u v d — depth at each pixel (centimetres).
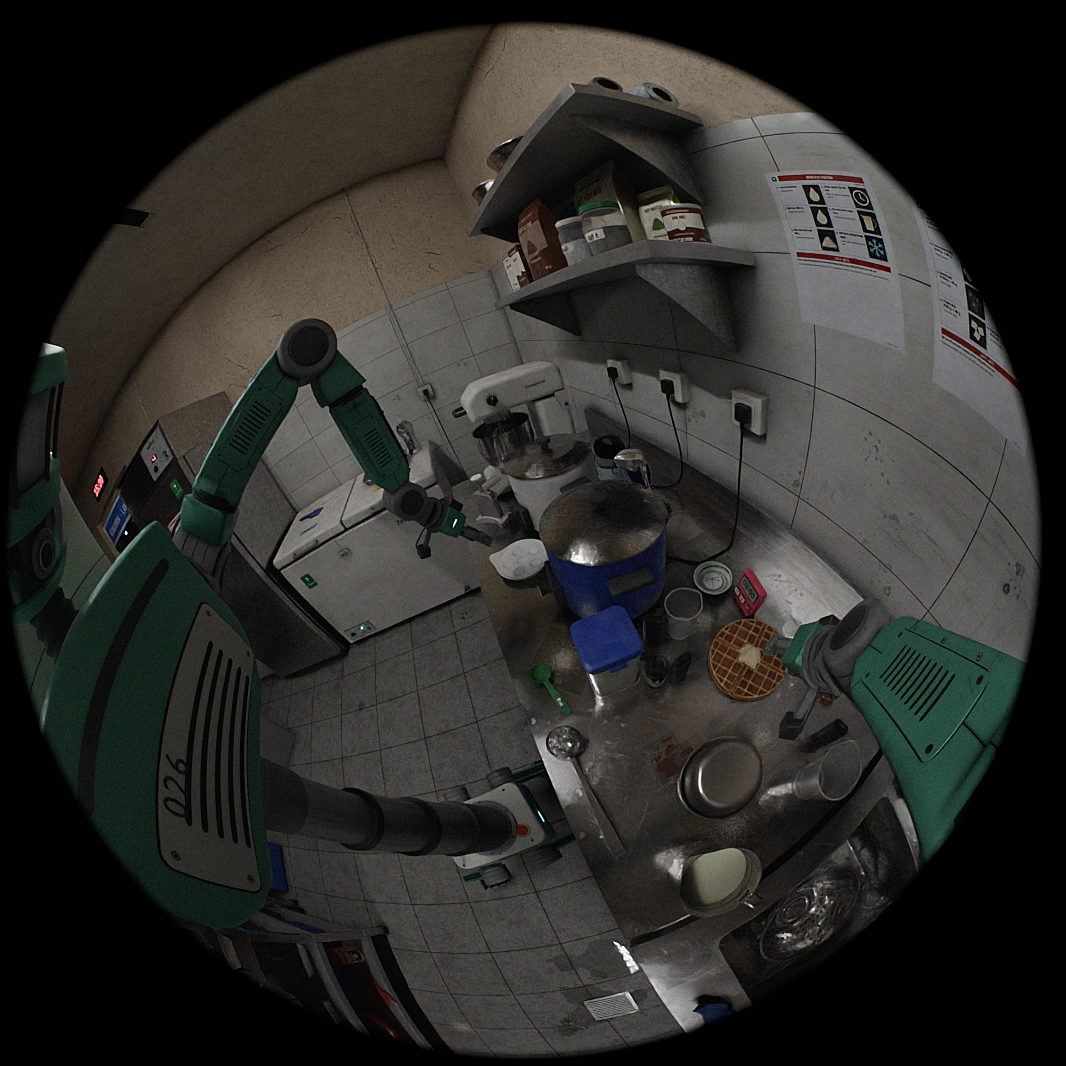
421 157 76.7
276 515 165.3
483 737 129.1
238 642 25.2
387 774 120.8
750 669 45.2
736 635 51.3
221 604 25.5
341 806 28.0
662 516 54.7
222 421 121.3
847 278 14.5
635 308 69.9
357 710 155.1
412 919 55.1
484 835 52.4
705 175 20.5
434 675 163.2
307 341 32.0
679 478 89.0
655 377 81.1
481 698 145.6
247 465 32.1
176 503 89.9
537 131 18.8
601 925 47.1
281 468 174.0
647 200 33.5
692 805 31.0
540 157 28.9
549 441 83.8
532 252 59.5
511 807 71.5
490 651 166.0
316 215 84.3
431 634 186.7
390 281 134.6
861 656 11.3
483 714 138.5
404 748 131.6
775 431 49.4
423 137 55.4
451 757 123.9
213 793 9.6
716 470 75.6
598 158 29.6
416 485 55.5
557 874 71.4
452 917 57.5
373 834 29.1
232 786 12.2
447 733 134.4
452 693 151.8
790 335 33.2
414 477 149.9
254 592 134.3
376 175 79.4
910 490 20.8
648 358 78.9
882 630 10.4
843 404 29.7
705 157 16.2
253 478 148.1
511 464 86.3
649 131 15.0
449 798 81.3
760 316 36.9
